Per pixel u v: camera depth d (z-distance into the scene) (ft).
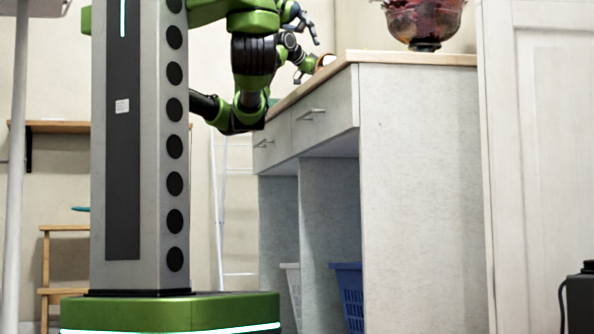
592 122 6.796
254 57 7.640
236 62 7.645
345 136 7.754
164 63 7.358
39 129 12.282
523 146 6.700
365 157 7.231
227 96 13.433
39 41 12.843
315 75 8.164
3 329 3.629
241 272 13.165
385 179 7.251
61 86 12.844
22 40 5.070
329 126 7.892
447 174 7.392
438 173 7.373
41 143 12.680
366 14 12.508
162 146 7.256
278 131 9.788
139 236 7.242
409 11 8.641
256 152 10.908
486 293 7.351
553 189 6.677
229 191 13.267
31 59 12.785
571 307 5.562
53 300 12.086
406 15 8.653
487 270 6.708
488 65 6.730
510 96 6.703
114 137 7.507
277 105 9.624
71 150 12.771
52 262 12.523
